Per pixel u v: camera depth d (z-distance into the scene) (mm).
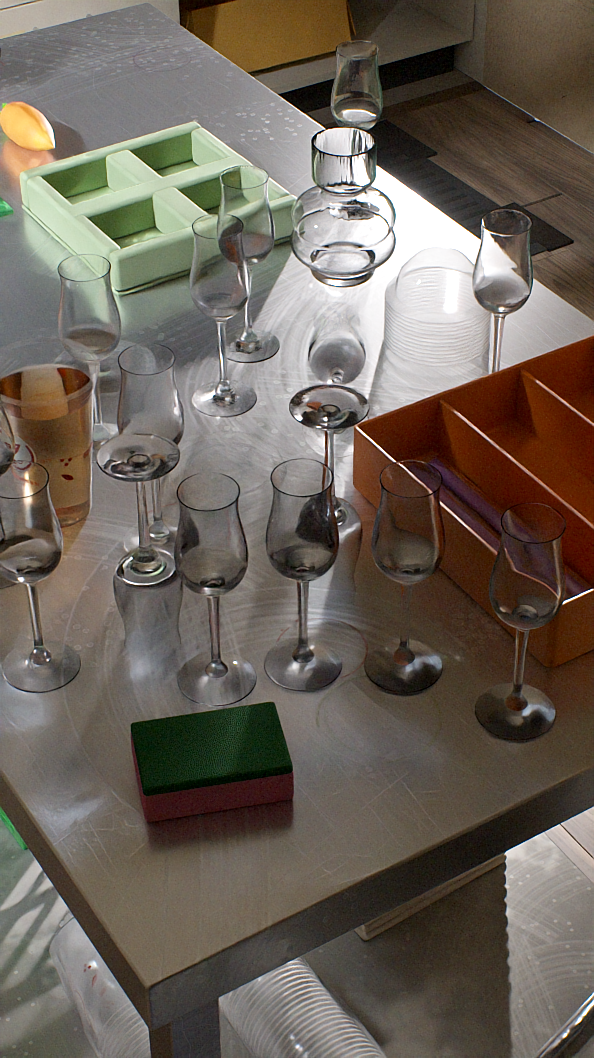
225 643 1337
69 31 2179
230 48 3728
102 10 3429
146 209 1784
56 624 1354
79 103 2028
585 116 3739
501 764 1240
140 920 1139
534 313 1684
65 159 1836
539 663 1318
